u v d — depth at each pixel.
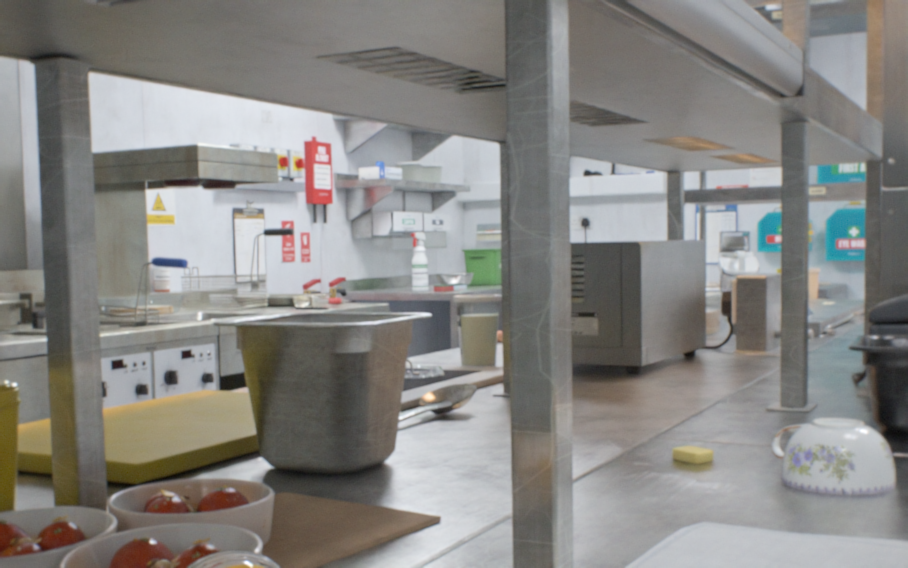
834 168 5.613
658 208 6.189
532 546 0.661
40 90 0.830
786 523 0.845
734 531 0.799
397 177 5.608
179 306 4.333
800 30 1.365
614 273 1.809
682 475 1.026
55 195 0.831
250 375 1.071
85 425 0.846
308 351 1.030
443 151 6.527
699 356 2.084
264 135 4.987
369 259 5.809
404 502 0.941
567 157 0.657
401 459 1.132
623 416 1.383
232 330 3.448
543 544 0.658
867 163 2.124
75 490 0.844
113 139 4.161
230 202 4.782
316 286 5.377
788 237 1.391
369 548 0.799
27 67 3.796
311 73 0.935
